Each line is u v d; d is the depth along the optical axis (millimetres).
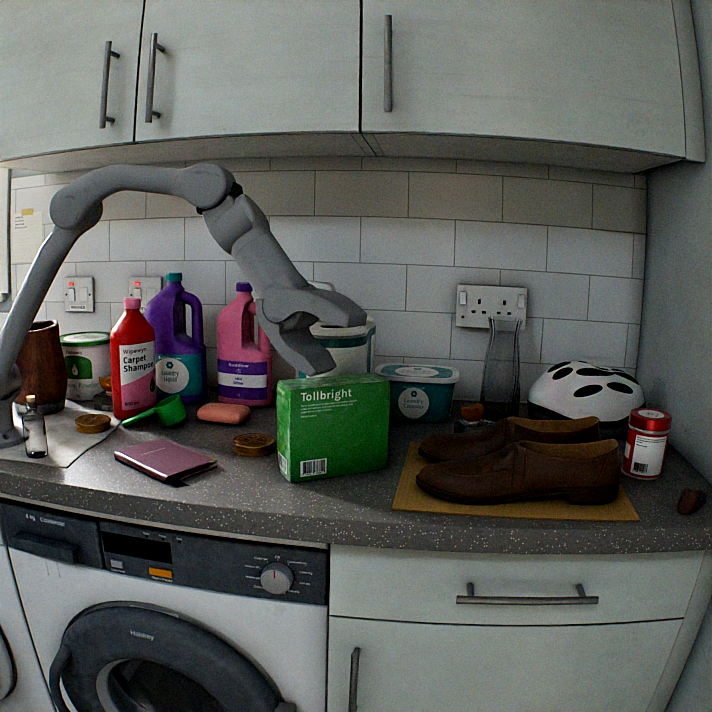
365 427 895
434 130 916
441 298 1286
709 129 819
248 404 1232
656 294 1130
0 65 1003
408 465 933
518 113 888
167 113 975
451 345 1302
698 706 678
